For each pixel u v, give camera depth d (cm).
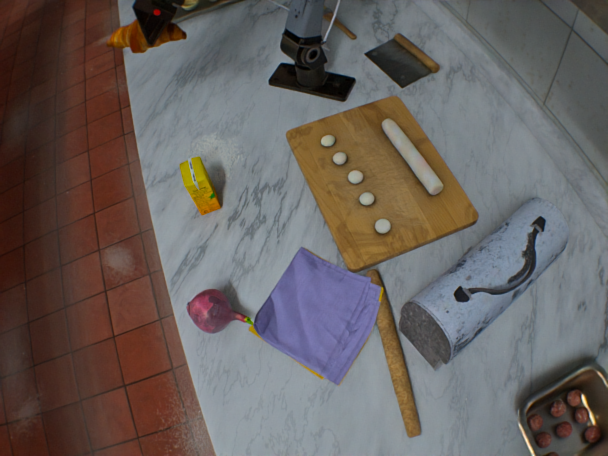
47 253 185.9
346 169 85.9
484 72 96.8
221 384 70.8
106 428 148.8
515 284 58.3
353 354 71.0
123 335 165.5
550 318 70.9
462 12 97.6
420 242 77.6
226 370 71.8
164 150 94.6
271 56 105.9
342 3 114.8
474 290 55.7
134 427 148.8
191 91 102.6
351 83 97.8
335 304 74.7
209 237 83.6
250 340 73.9
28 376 159.5
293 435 66.3
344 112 92.8
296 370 71.0
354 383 69.3
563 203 80.9
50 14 291.7
